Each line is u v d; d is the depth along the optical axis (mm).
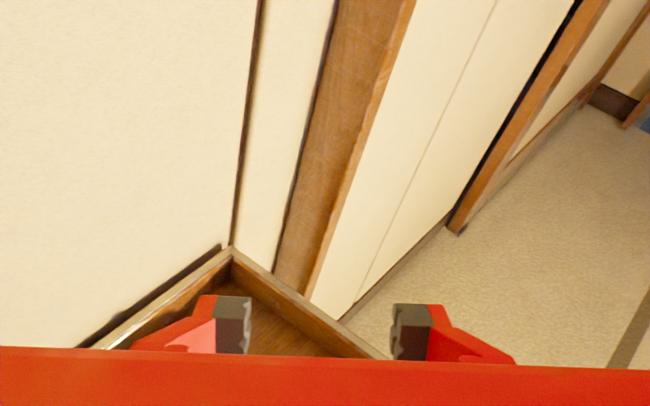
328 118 594
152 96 397
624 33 2129
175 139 449
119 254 491
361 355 576
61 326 492
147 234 506
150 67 377
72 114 350
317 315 591
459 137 1256
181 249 574
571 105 2205
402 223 1369
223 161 528
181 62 398
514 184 2141
